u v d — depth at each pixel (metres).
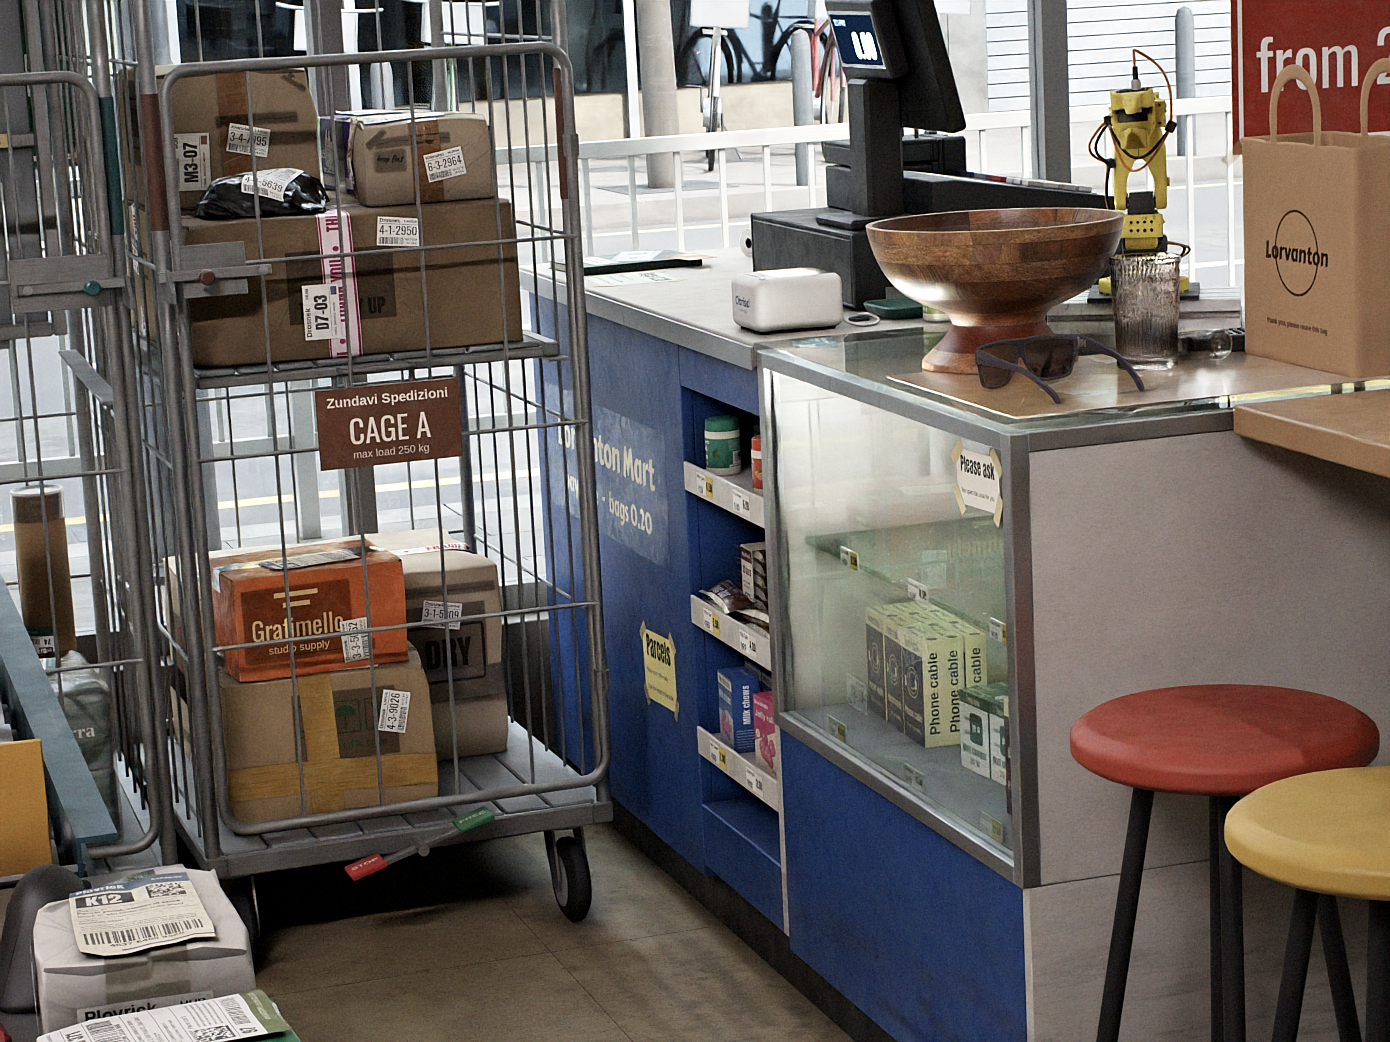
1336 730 2.909
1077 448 3.107
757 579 4.110
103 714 4.116
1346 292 3.247
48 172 4.525
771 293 3.839
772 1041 3.875
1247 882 3.258
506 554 4.720
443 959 4.253
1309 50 5.395
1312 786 2.728
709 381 4.011
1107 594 3.147
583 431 4.192
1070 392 3.254
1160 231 3.640
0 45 4.491
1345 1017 3.013
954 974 3.402
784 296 3.845
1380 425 2.960
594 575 4.229
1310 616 3.231
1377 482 3.230
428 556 4.605
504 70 4.393
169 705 4.384
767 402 3.787
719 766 4.149
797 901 3.897
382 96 4.732
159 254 3.974
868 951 3.663
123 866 4.107
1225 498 3.173
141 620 4.012
